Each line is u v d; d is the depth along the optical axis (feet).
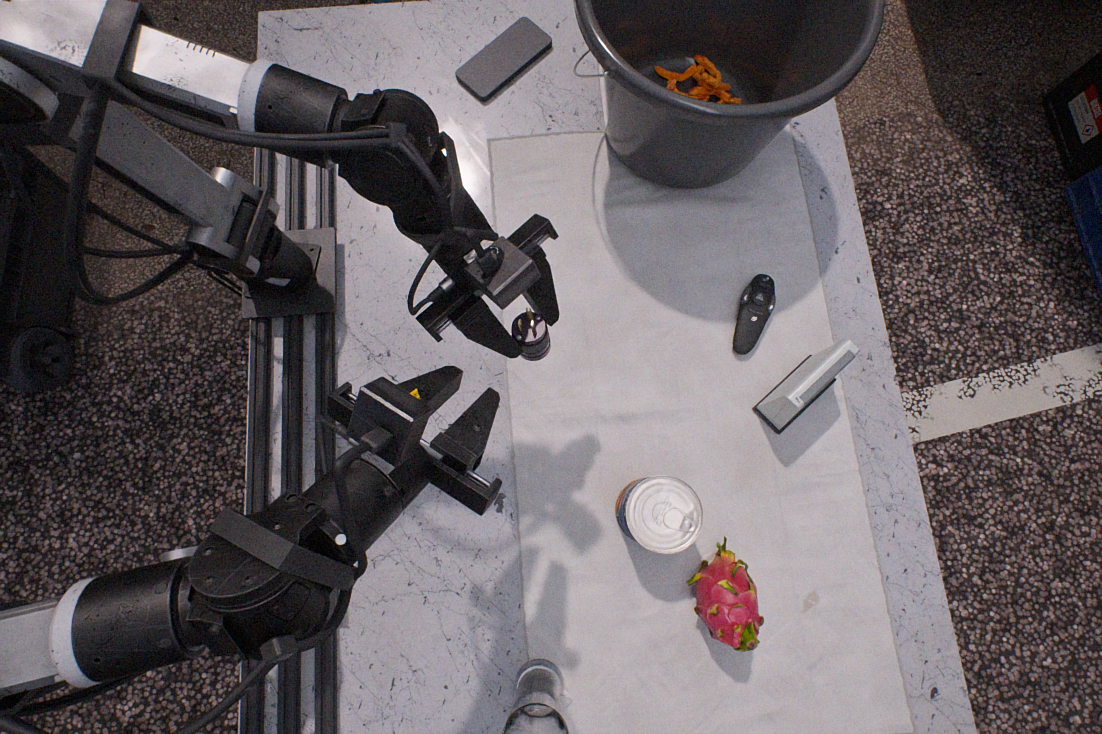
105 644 0.948
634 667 2.269
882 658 2.282
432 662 2.271
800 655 2.282
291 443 2.390
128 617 0.961
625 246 2.664
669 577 2.345
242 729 2.155
